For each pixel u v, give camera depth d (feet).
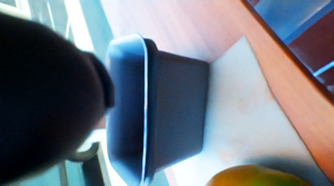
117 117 1.076
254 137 0.858
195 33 1.105
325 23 3.390
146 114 0.722
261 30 0.808
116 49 0.981
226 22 0.939
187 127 0.977
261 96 0.821
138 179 0.886
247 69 0.864
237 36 0.896
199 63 0.962
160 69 0.793
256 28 0.824
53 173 11.738
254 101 0.847
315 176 0.693
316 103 0.675
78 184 12.066
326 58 3.381
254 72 0.839
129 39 0.808
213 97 1.024
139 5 1.584
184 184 1.265
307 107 0.695
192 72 0.938
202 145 1.112
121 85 1.053
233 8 0.904
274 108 0.782
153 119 0.767
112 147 1.097
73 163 12.525
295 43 3.708
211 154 1.062
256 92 0.837
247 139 0.885
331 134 0.653
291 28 1.598
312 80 0.697
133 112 1.112
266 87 0.802
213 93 1.023
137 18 1.623
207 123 1.070
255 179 0.626
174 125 0.913
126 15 1.781
